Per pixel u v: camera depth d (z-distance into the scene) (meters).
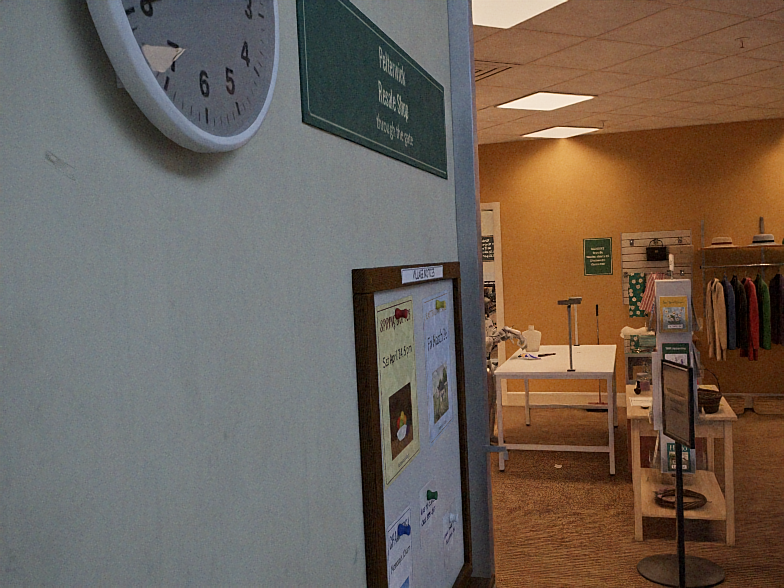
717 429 4.300
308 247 0.930
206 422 0.692
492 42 4.484
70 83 0.532
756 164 7.760
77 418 0.529
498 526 4.798
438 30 1.660
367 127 1.151
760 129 7.730
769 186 7.738
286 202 0.873
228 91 0.685
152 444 0.612
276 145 0.852
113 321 0.570
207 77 0.650
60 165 0.520
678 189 7.985
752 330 7.356
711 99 6.556
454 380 1.660
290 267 0.878
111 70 0.576
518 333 6.541
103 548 0.551
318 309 0.955
